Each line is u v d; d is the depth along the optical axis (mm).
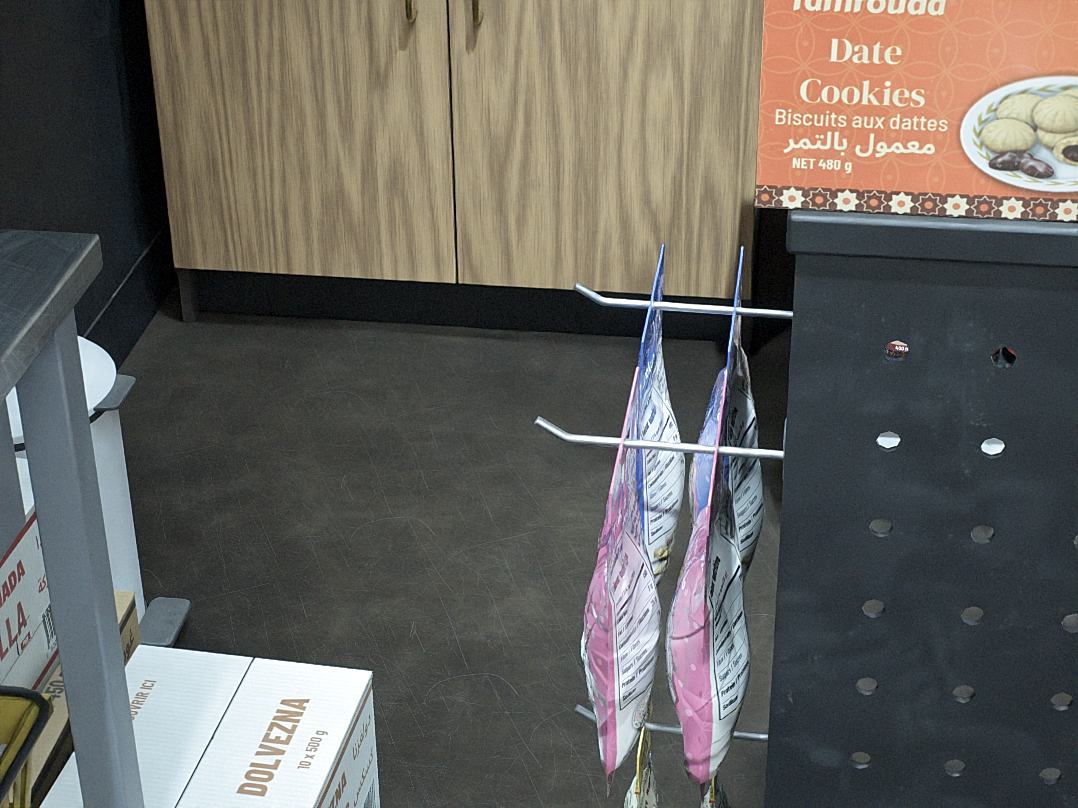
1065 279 929
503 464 2773
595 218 2935
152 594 2515
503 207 2947
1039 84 887
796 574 1031
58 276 1444
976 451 980
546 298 3080
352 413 2898
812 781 1097
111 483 2279
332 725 1974
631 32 2787
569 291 3069
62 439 1533
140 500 2703
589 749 2249
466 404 2917
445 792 2190
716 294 2969
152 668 2056
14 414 2163
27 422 1530
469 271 3008
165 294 3221
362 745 2038
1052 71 884
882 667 1052
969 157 909
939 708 1060
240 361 3035
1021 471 982
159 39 2892
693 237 2928
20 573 1951
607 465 2768
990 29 878
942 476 990
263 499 2702
